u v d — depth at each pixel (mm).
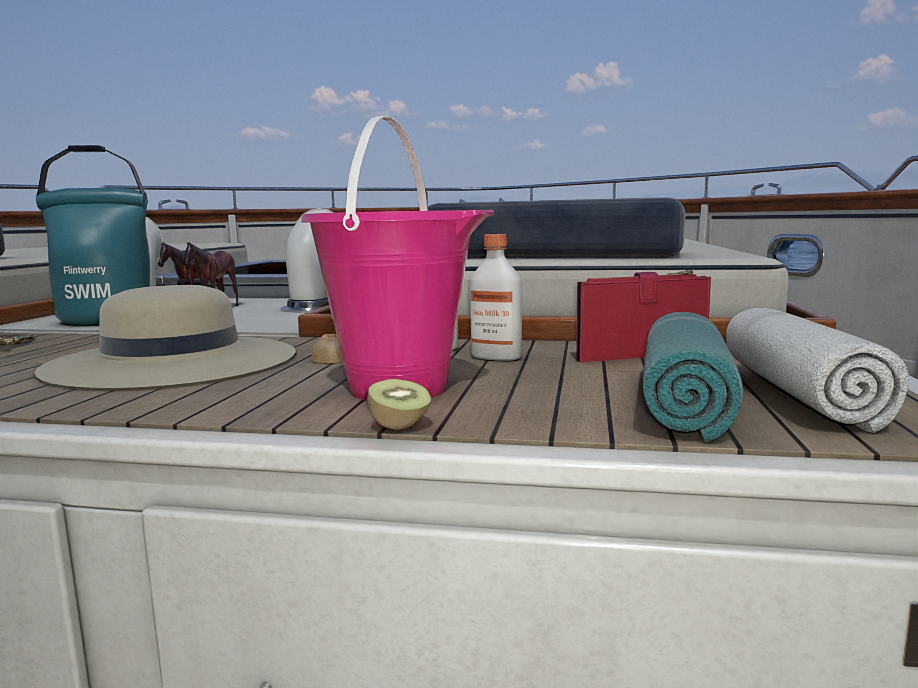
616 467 538
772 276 1037
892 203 2892
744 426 607
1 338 1032
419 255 660
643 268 1071
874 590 513
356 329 690
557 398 713
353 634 608
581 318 874
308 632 617
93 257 1261
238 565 618
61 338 1155
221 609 630
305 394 750
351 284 672
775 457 542
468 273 1124
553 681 579
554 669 577
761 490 519
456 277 704
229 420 657
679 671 555
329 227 663
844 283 3143
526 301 1113
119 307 861
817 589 521
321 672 622
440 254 672
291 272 1434
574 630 566
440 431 610
